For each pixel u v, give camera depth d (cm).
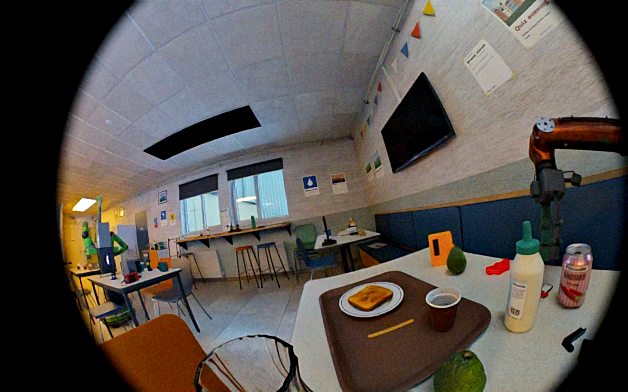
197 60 76.2
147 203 237.9
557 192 14.4
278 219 292.8
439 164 109.7
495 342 11.8
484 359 10.2
